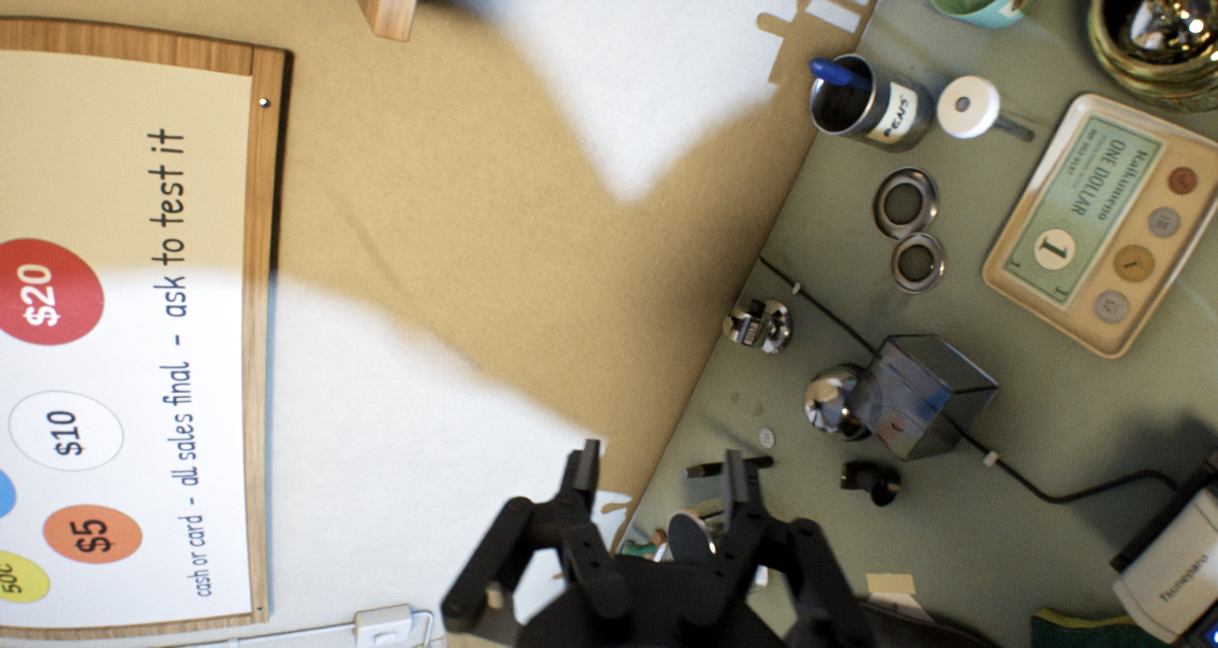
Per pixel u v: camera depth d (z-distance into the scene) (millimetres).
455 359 663
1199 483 319
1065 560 438
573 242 641
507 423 756
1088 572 422
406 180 527
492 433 755
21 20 324
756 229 745
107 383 498
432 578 877
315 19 426
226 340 528
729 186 687
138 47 371
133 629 665
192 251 472
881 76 513
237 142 442
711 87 603
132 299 470
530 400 750
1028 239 471
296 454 645
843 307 641
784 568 221
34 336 446
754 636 176
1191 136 361
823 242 666
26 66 346
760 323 684
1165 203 385
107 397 505
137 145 411
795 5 588
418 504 772
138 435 539
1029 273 471
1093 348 419
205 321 509
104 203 421
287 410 608
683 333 799
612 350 761
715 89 606
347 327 585
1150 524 342
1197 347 368
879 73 513
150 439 547
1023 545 468
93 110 384
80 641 659
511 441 778
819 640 181
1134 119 399
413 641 958
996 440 495
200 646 746
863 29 639
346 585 806
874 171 611
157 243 456
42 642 632
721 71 597
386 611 864
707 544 644
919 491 556
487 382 703
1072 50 442
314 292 549
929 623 514
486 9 474
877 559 591
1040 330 467
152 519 599
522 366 711
